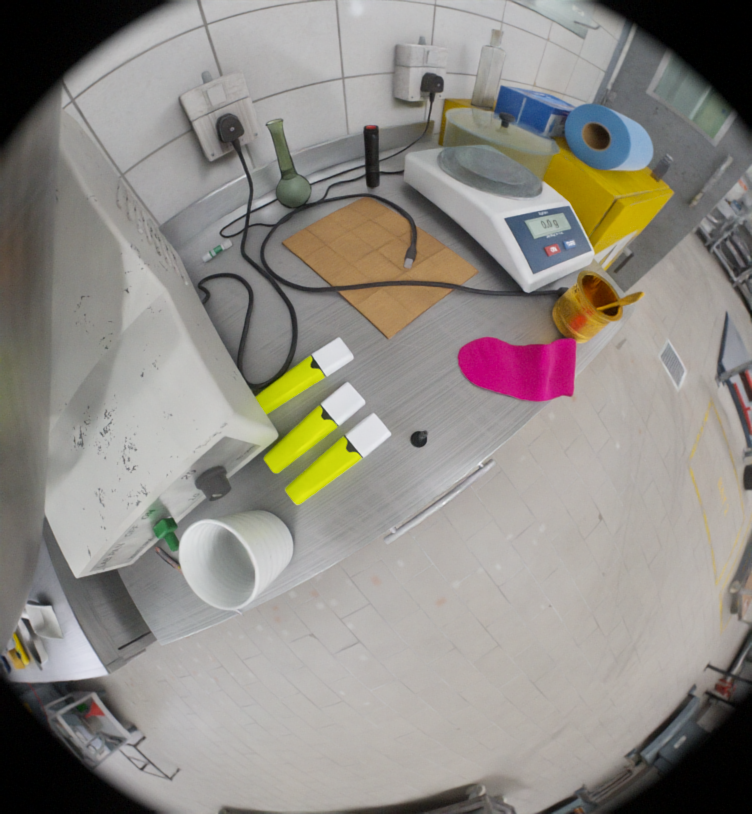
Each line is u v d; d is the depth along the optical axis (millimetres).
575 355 293
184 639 843
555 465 1055
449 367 304
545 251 293
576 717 661
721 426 1073
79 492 149
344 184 389
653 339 1221
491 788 491
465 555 978
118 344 170
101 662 117
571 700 717
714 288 1455
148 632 236
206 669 803
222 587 184
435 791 529
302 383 284
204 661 817
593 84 268
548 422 1099
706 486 980
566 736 611
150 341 174
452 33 160
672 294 1339
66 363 140
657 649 723
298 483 261
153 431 166
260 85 189
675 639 713
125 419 164
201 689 758
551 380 295
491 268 339
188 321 198
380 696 807
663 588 851
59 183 52
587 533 976
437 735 720
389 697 806
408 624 909
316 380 291
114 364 168
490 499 1029
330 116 306
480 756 639
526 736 663
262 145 301
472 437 286
